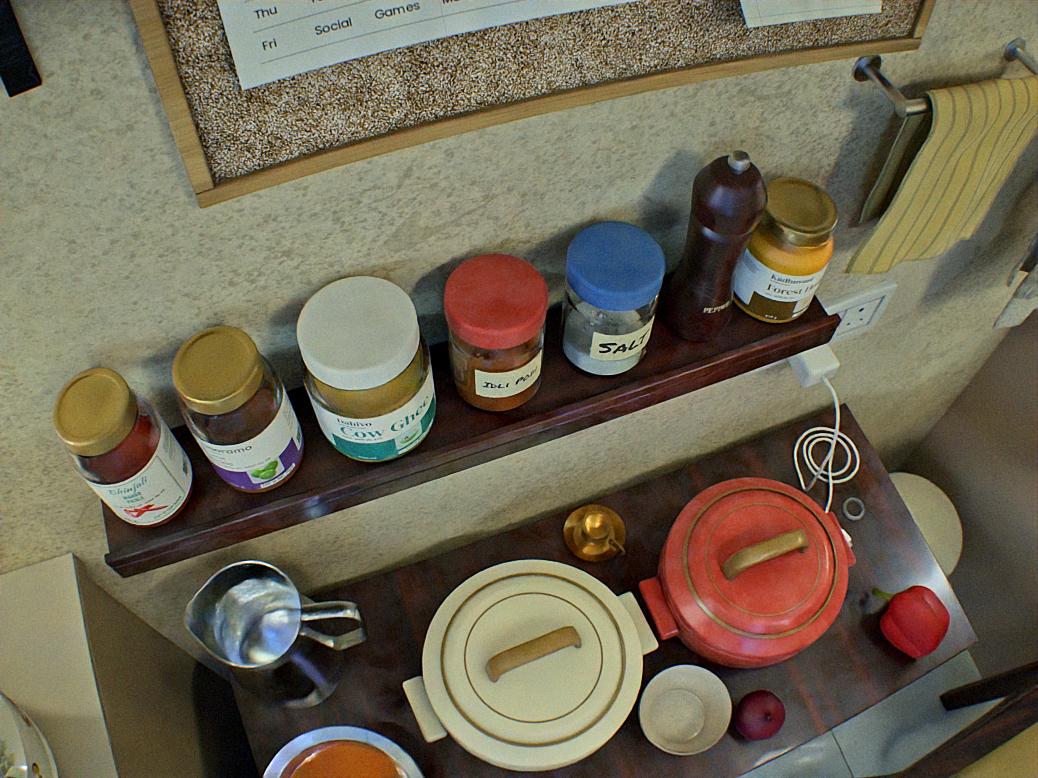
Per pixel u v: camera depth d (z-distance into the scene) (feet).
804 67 1.719
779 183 1.939
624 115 1.667
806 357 2.768
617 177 1.824
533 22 1.348
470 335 1.725
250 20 1.131
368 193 1.592
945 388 4.215
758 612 2.686
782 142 1.923
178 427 1.957
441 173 1.622
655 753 2.766
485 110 1.470
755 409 3.286
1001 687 4.031
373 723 2.817
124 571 1.786
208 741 3.005
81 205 1.321
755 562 2.665
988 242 2.874
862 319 2.920
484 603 2.694
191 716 2.927
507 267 1.784
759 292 2.042
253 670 2.382
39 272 1.395
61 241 1.363
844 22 1.586
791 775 4.509
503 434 1.917
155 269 1.524
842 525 3.233
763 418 3.407
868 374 3.497
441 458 1.893
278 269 1.666
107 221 1.377
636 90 1.549
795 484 3.332
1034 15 1.801
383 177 1.572
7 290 1.391
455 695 2.543
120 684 2.322
